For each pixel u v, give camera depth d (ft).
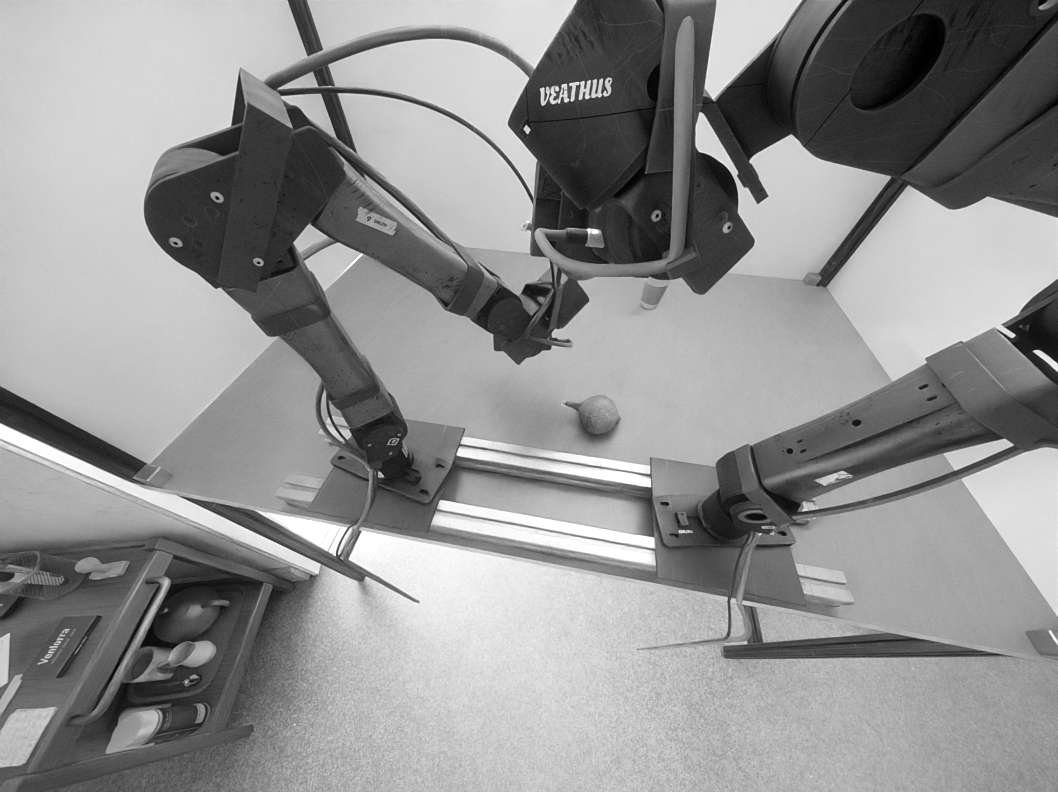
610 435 2.068
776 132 0.577
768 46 0.506
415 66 2.518
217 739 2.931
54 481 2.010
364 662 3.678
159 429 1.926
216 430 2.054
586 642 3.816
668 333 2.702
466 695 3.515
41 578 2.258
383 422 1.364
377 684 3.562
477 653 3.740
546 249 0.658
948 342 2.071
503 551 1.629
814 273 3.153
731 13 2.070
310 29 2.400
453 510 1.620
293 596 4.069
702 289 0.624
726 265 0.606
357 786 3.104
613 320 2.802
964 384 0.752
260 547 3.307
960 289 2.048
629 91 0.454
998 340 0.731
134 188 1.673
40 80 1.351
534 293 1.454
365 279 3.153
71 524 2.464
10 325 1.365
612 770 3.188
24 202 1.355
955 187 0.445
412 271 0.992
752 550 1.370
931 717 3.452
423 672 3.630
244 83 0.657
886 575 1.583
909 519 1.755
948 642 1.464
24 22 1.295
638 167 0.507
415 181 3.153
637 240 0.582
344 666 3.654
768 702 3.510
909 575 1.584
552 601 4.070
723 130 0.463
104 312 1.632
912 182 0.494
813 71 0.399
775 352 2.573
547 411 2.181
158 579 2.472
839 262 2.994
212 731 2.898
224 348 2.222
